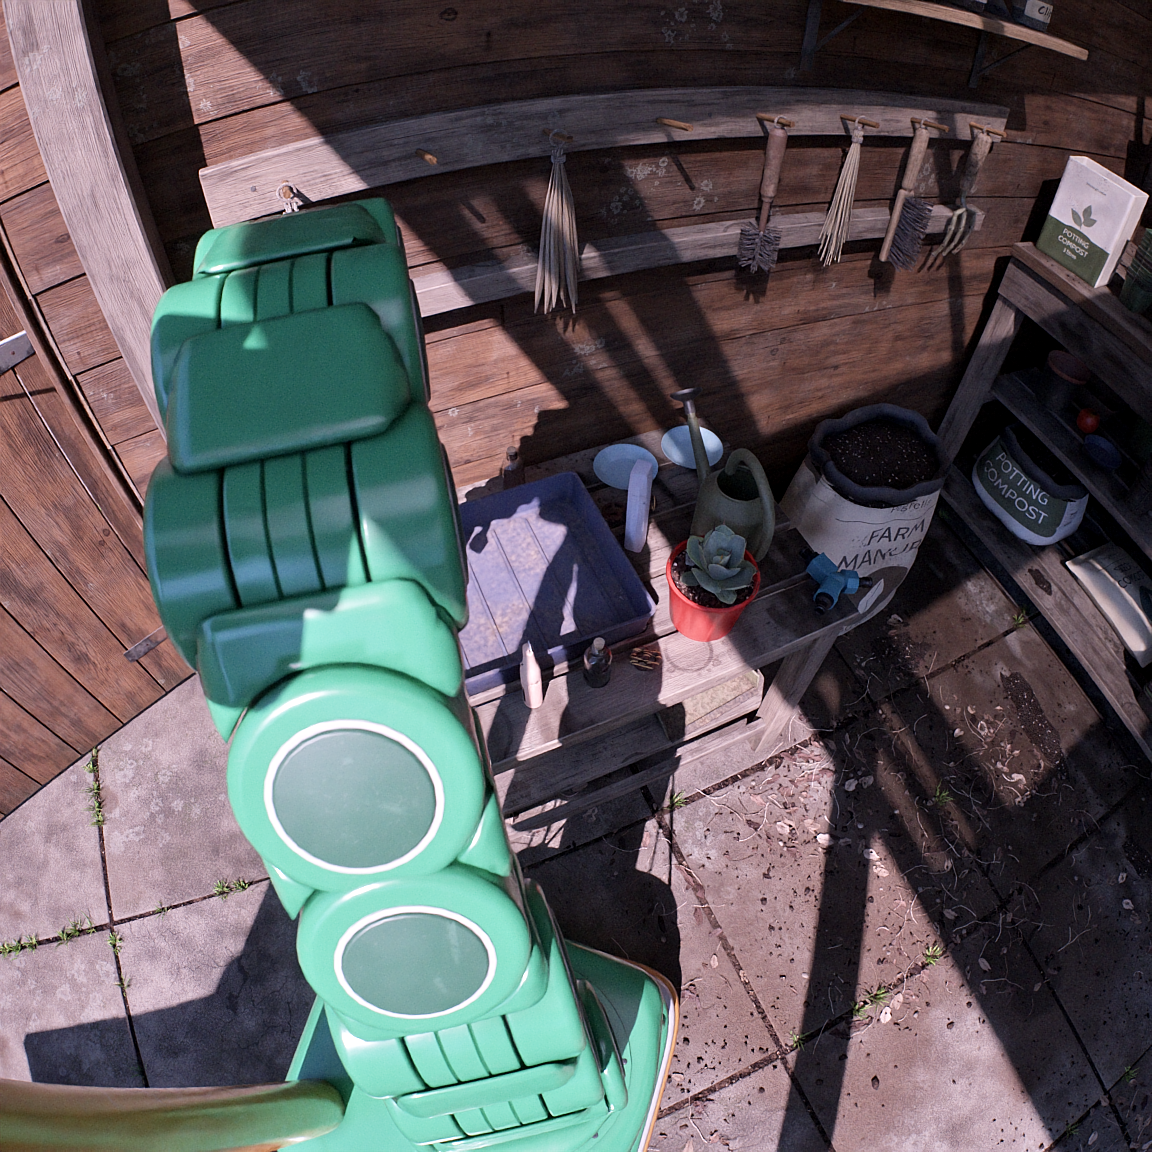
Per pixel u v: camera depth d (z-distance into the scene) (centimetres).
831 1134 103.1
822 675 165.9
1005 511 174.1
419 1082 27.8
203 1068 105.8
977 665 167.5
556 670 102.8
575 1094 32.4
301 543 21.3
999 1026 113.2
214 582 20.8
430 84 72.4
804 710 159.7
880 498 131.5
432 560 22.5
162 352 22.3
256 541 21.0
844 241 108.8
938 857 137.4
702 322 122.2
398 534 22.0
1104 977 116.3
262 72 62.2
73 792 139.2
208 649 21.1
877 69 91.5
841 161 104.6
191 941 121.9
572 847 140.4
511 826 129.0
